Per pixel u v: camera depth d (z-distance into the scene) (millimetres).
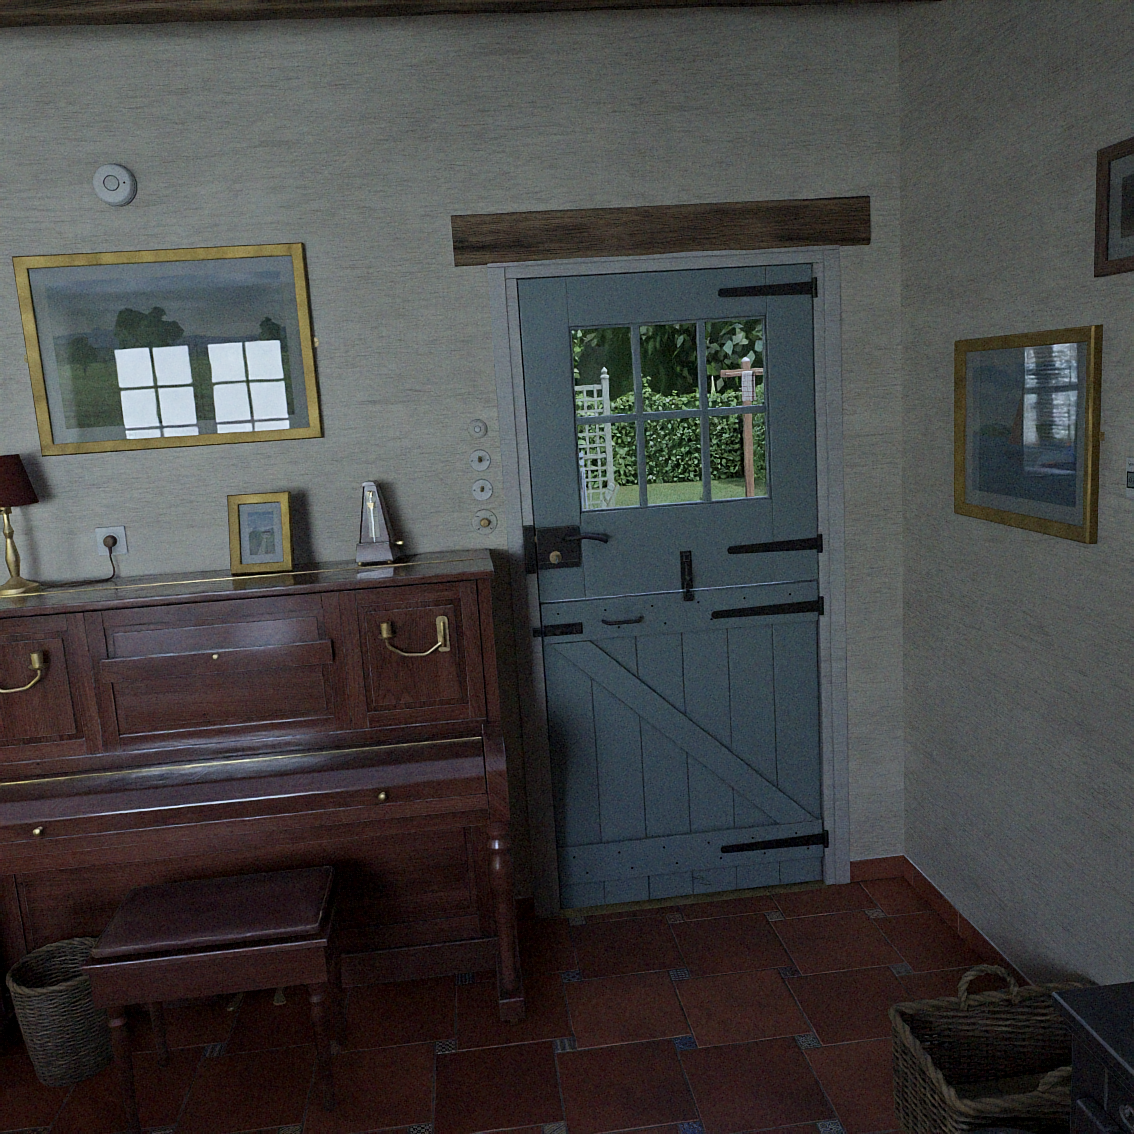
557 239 3009
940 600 3058
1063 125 2278
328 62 2872
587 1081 2559
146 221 2888
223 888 2618
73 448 2948
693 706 3325
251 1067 2698
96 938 2822
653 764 3343
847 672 3345
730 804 3396
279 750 2781
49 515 2990
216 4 2502
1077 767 2424
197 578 2914
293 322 2970
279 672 2754
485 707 2831
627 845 3361
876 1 2741
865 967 2972
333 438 3043
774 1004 2824
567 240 3013
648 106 2986
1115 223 2120
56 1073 2653
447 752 2693
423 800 2613
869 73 3039
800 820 3415
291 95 2876
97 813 2526
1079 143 2227
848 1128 2344
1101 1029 1456
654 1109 2445
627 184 3015
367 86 2894
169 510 3025
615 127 2985
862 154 3076
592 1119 2425
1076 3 2198
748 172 3048
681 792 3370
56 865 2541
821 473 3224
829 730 3371
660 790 3361
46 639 2673
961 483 2839
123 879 2843
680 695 3314
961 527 2893
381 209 2952
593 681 3274
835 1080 2505
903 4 2985
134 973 2374
